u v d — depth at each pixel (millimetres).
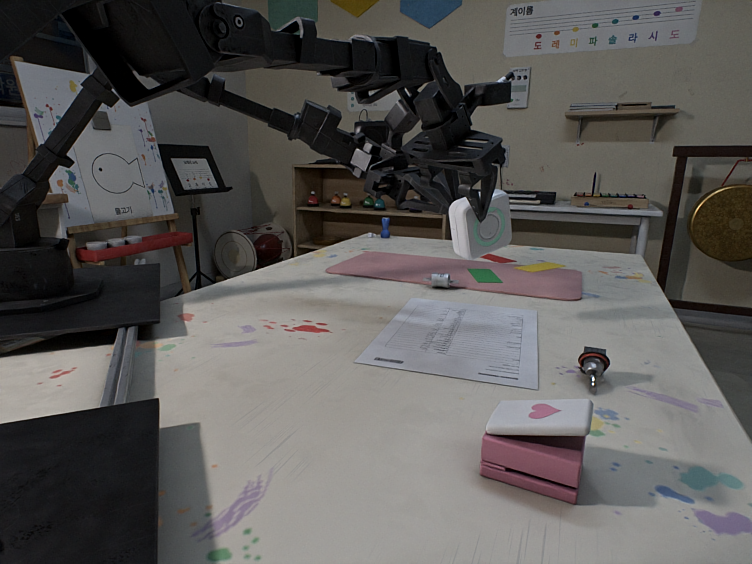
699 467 393
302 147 3324
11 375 542
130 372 533
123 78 355
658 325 732
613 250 2695
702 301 2581
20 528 286
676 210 2362
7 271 681
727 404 498
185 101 2910
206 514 334
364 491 359
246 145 3470
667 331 706
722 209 2271
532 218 2469
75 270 919
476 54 2755
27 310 666
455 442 423
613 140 2580
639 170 2563
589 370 530
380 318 747
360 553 303
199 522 328
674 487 369
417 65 516
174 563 295
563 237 2783
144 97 362
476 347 634
